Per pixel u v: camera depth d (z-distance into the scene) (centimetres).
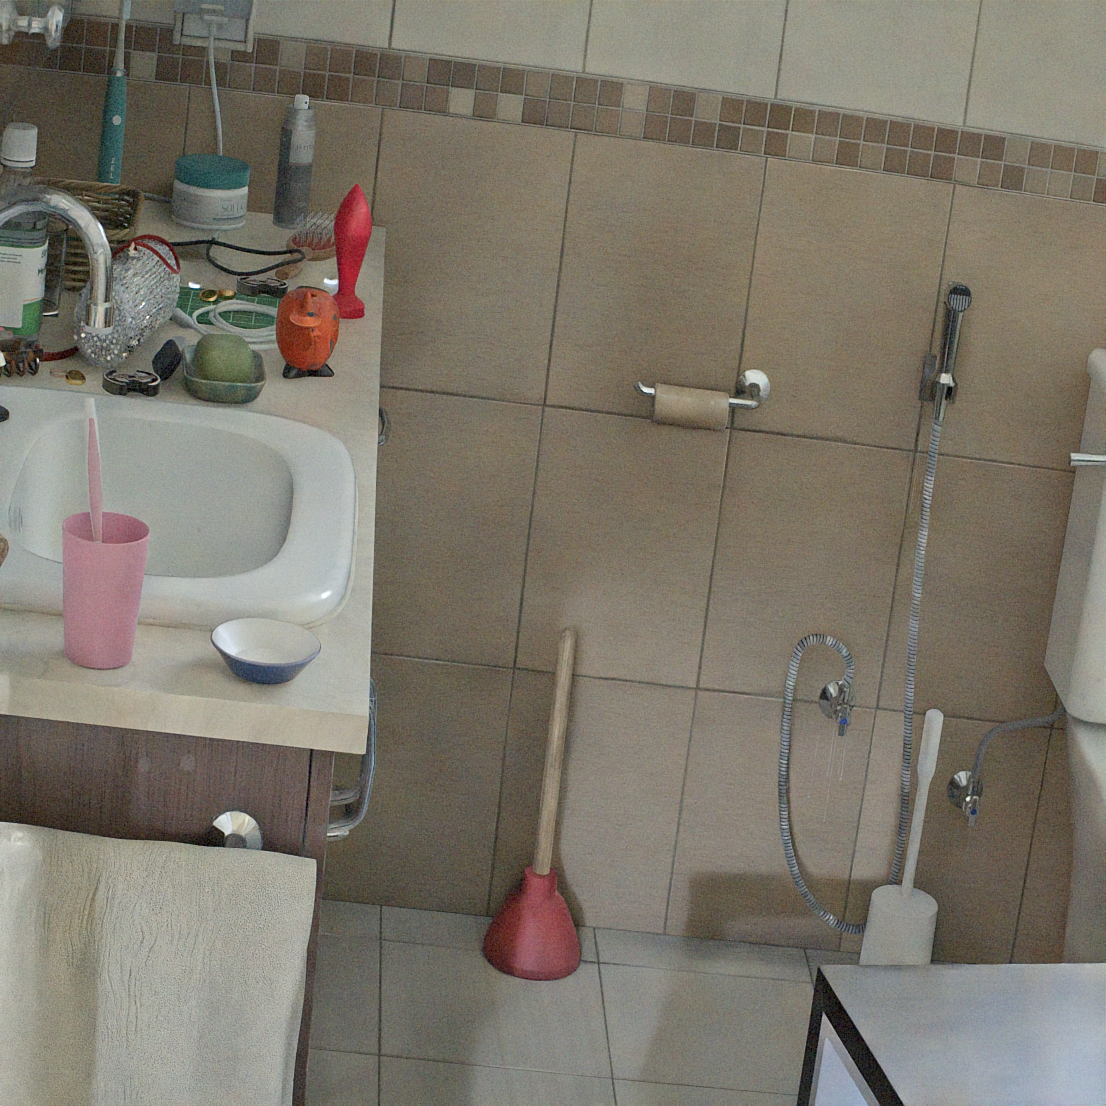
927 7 380.5
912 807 416.7
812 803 415.0
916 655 409.4
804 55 380.9
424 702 404.3
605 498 397.6
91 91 372.6
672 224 386.4
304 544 267.0
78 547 236.7
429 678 403.2
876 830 417.3
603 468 396.2
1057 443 401.6
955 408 398.5
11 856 235.0
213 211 366.9
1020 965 279.4
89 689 237.6
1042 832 420.1
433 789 408.5
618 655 405.0
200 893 237.4
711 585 403.2
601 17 376.6
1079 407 400.2
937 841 418.8
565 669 392.9
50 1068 240.4
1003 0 381.1
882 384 396.4
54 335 319.8
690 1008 400.9
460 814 410.1
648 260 387.7
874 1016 265.8
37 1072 240.6
